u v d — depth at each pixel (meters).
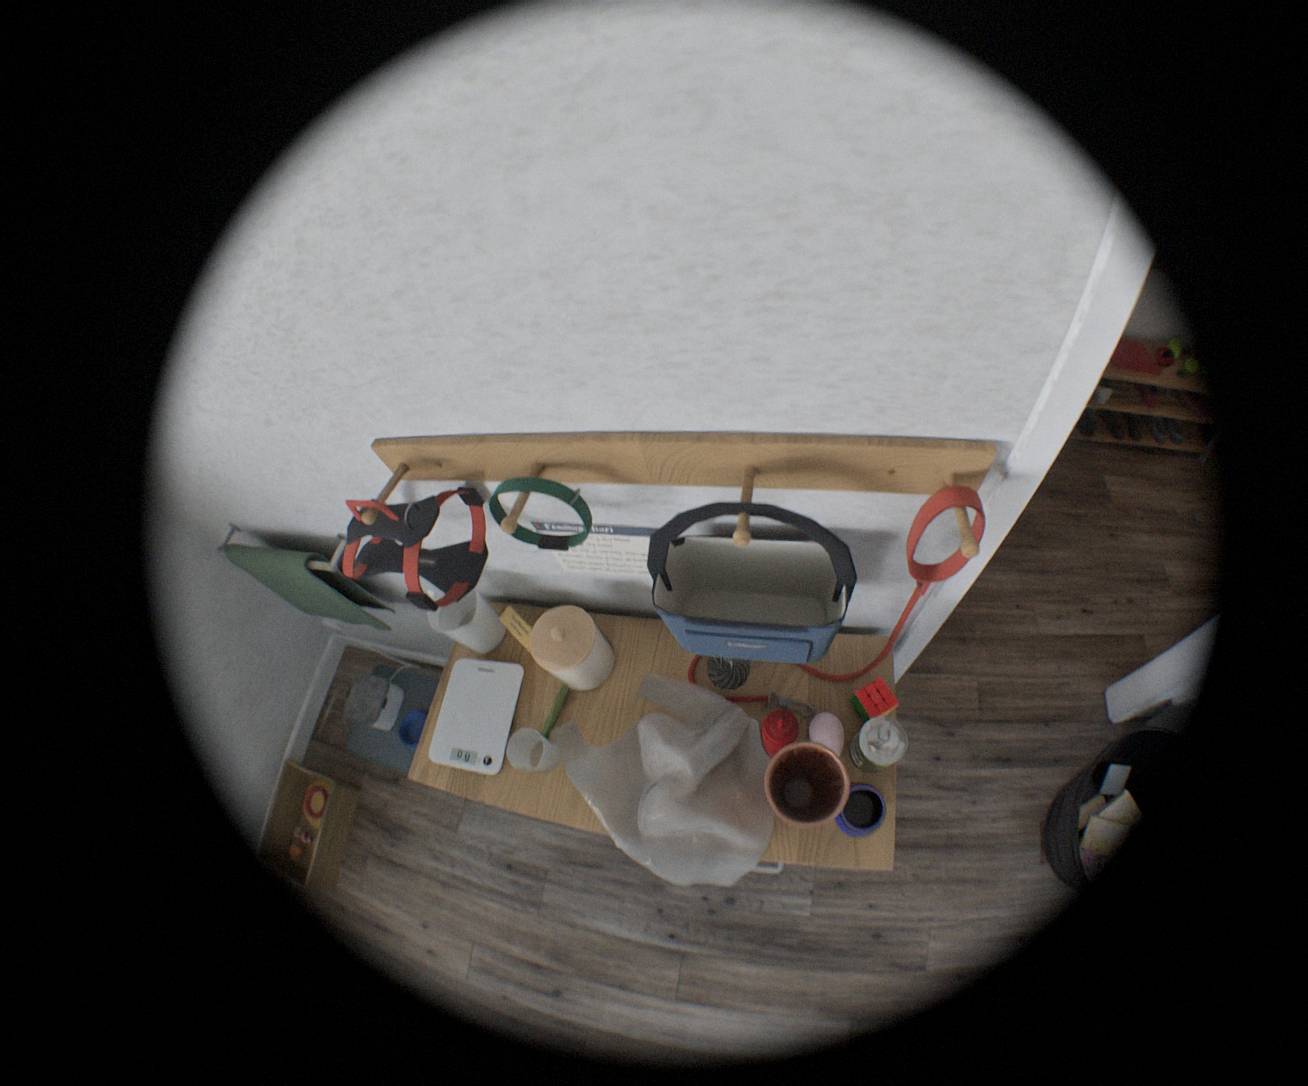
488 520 0.785
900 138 0.263
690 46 0.237
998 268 0.322
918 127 0.254
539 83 0.264
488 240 0.374
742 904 1.248
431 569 0.710
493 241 0.375
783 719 0.631
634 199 0.334
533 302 0.425
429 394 0.548
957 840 1.238
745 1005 1.065
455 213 0.354
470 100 0.274
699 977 1.134
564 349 0.467
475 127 0.292
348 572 0.657
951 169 0.271
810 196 0.312
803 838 0.703
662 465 0.568
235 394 0.594
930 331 0.384
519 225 0.361
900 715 1.496
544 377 0.503
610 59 0.249
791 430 0.513
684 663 0.909
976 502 0.463
